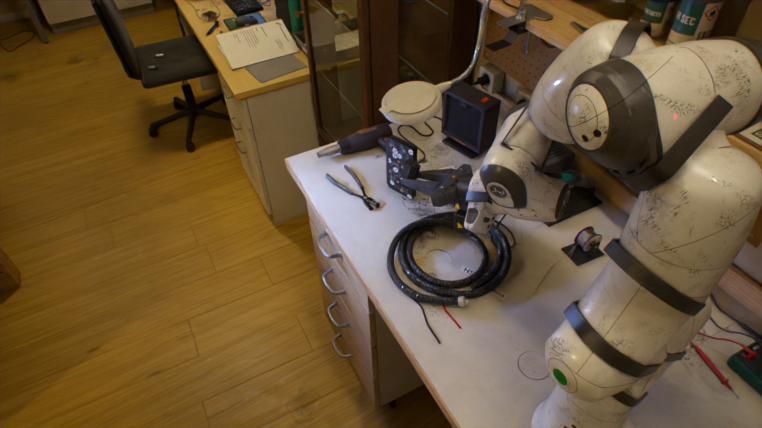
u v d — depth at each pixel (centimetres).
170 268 238.8
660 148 50.5
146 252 246.4
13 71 378.6
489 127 146.3
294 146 231.8
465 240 129.7
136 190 278.9
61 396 195.6
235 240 249.9
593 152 53.7
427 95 109.0
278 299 224.1
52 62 386.3
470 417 97.7
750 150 77.5
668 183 52.2
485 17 105.4
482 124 143.3
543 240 128.8
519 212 97.0
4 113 338.5
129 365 203.9
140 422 187.3
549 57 138.6
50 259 245.4
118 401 193.4
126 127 321.9
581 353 64.5
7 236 257.5
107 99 346.2
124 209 268.5
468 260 125.1
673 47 52.4
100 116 331.8
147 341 211.4
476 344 108.7
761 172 50.2
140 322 218.2
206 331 213.9
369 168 151.2
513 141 90.7
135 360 205.4
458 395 100.9
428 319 113.6
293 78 209.5
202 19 251.9
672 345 67.5
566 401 82.1
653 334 61.3
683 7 93.1
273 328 213.7
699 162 50.6
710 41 53.3
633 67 50.2
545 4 115.8
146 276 235.9
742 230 51.1
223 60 222.0
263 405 190.2
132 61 262.0
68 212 268.3
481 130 144.7
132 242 251.4
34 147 310.3
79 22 423.4
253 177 253.3
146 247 248.7
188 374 200.2
